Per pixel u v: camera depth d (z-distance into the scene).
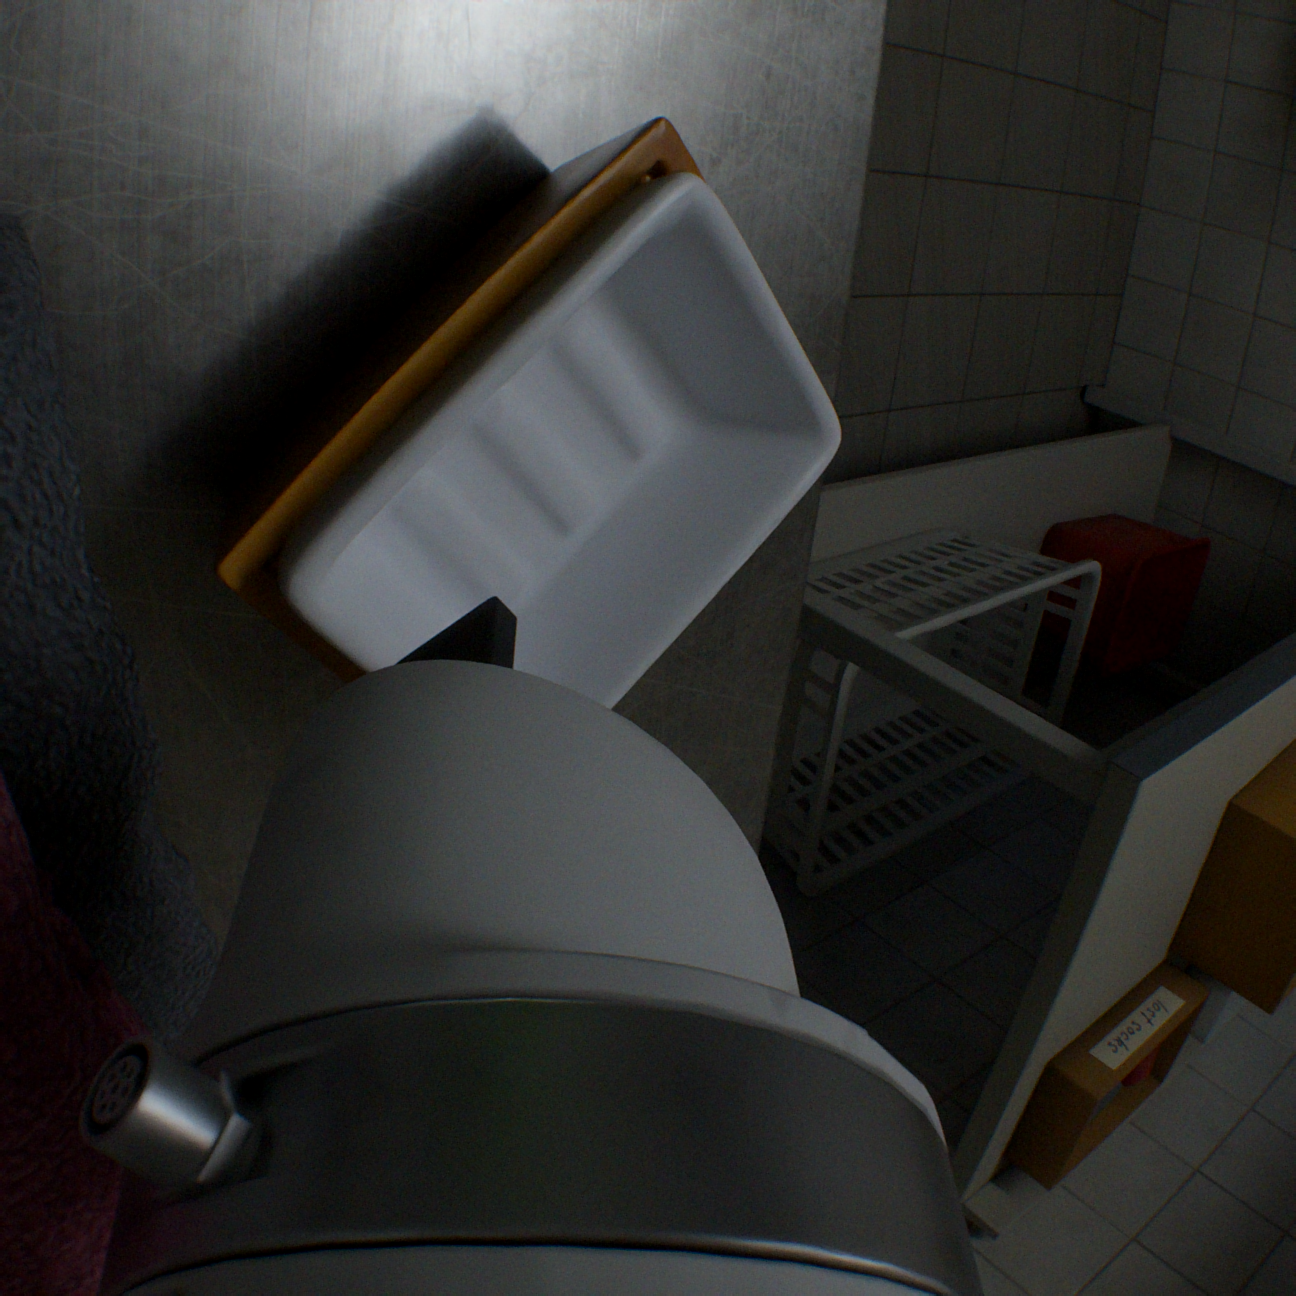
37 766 0.161
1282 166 1.865
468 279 0.216
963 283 1.886
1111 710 2.244
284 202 0.208
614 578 0.263
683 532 0.263
